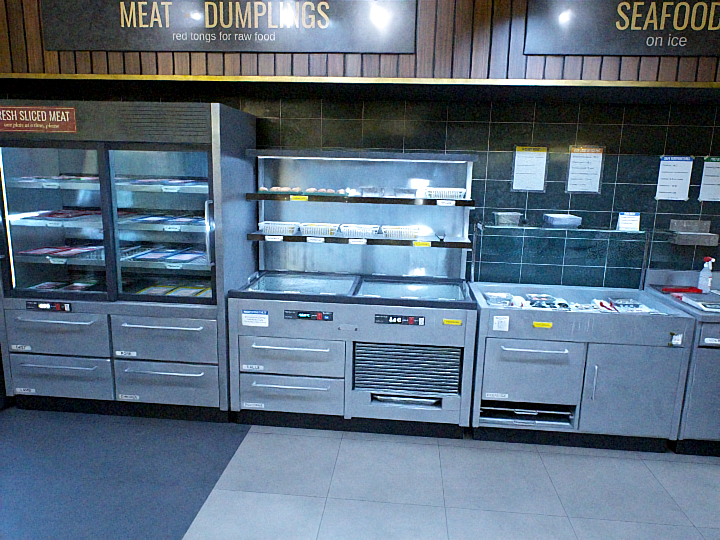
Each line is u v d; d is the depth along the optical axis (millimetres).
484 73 2935
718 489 2828
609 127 3604
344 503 2626
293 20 2952
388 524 2480
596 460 3082
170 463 2934
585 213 3730
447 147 3725
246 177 3503
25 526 2401
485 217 3797
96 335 3298
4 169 3279
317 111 3757
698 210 3658
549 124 3635
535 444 3244
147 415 3444
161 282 3737
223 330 3216
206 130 2986
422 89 3183
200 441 3175
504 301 3323
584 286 3830
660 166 3622
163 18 3012
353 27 2931
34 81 3281
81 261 3336
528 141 3669
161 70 3091
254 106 3789
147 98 3846
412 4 2881
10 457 2951
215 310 3195
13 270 3391
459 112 3672
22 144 3111
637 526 2513
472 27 2914
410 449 3148
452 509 2602
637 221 3293
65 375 3373
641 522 2542
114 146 3101
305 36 2963
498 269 3862
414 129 3721
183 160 3700
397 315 3093
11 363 3391
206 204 3033
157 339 3266
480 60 2924
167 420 3422
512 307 3039
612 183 3674
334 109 3743
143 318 3247
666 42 2806
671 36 2798
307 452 3085
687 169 3611
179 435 3238
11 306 3311
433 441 3248
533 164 3691
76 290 3356
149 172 3738
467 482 2830
